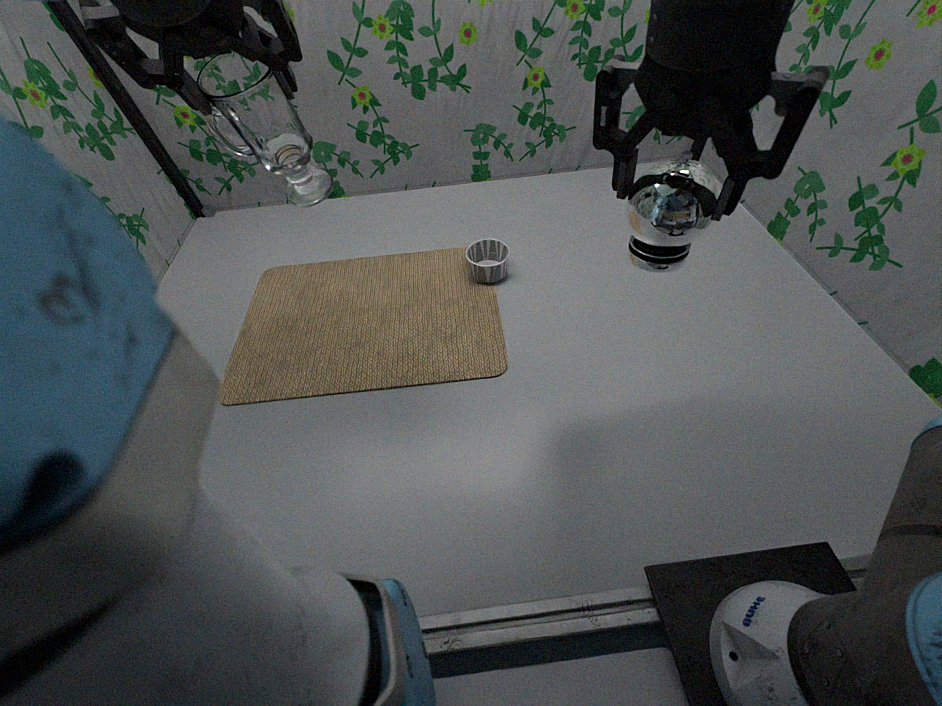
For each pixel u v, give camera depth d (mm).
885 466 457
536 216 807
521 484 469
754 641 296
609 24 703
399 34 681
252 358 610
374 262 739
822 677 239
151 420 78
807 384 529
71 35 621
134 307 85
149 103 718
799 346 568
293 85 377
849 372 537
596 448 491
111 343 75
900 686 192
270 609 131
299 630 146
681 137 877
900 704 193
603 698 348
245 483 490
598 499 453
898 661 193
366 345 613
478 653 373
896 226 521
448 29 683
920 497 248
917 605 194
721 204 306
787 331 587
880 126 525
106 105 676
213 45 315
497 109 791
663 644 369
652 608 361
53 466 59
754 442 484
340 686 159
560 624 358
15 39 540
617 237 749
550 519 443
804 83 229
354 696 161
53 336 63
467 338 610
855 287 584
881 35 511
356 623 179
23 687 71
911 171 496
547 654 369
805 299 624
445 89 753
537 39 708
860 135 551
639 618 357
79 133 619
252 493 482
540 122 819
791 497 442
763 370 547
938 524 228
